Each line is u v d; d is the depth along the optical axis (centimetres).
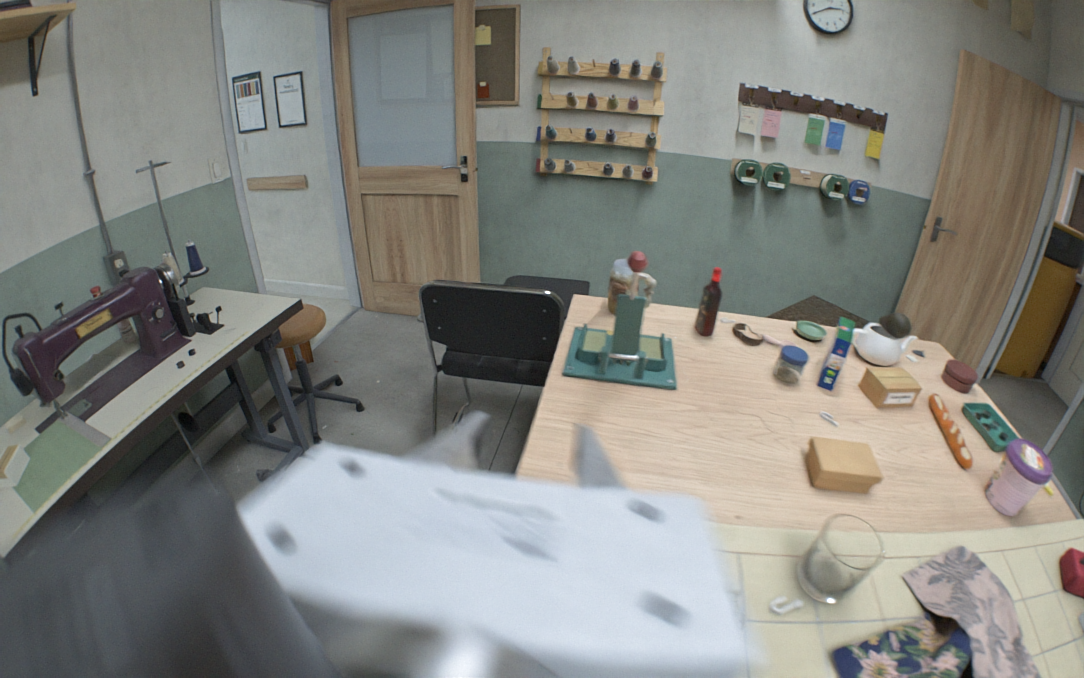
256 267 190.1
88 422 80.6
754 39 180.4
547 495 13.4
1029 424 180.2
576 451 22.0
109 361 104.5
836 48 170.4
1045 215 158.4
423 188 245.7
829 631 39.7
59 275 95.3
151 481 118.8
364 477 13.4
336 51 211.9
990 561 41.6
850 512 57.2
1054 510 46.6
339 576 8.9
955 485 58.3
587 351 91.5
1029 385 216.4
